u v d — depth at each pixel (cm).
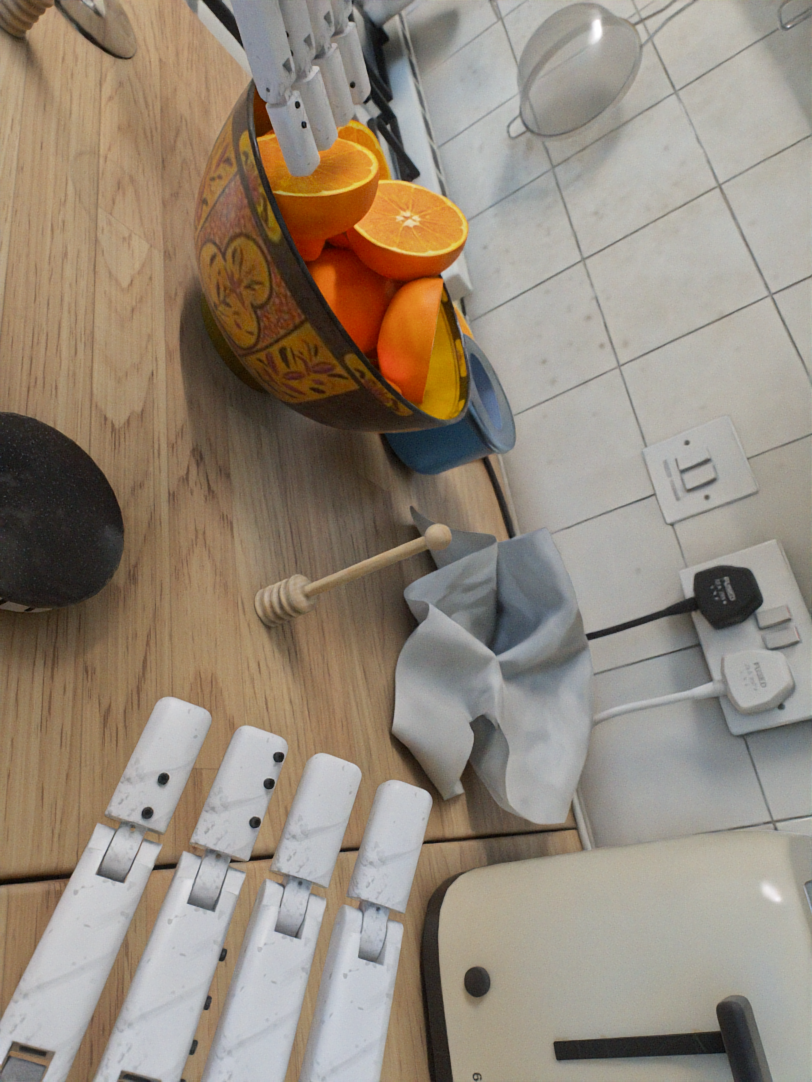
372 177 34.4
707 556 66.3
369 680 43.7
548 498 76.6
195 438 37.6
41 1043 13.2
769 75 76.4
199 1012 14.6
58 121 37.0
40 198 34.0
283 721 35.9
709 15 82.6
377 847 17.7
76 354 32.6
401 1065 34.6
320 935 33.0
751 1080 26.9
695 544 67.2
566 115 81.3
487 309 88.0
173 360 38.3
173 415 36.8
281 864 16.8
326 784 17.8
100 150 39.2
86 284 34.7
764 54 77.4
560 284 83.3
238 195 32.6
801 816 57.2
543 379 81.0
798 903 31.4
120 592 30.1
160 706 17.2
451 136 99.8
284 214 33.4
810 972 29.9
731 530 65.8
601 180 84.3
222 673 33.5
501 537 73.0
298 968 15.7
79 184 36.7
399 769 43.1
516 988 34.7
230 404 41.3
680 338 73.8
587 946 33.8
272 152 35.5
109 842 15.8
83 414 31.7
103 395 33.1
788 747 58.8
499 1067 33.9
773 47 77.1
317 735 37.7
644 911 33.3
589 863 37.2
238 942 29.1
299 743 36.3
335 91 31.7
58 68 38.5
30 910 22.8
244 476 40.1
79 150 37.7
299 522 43.1
